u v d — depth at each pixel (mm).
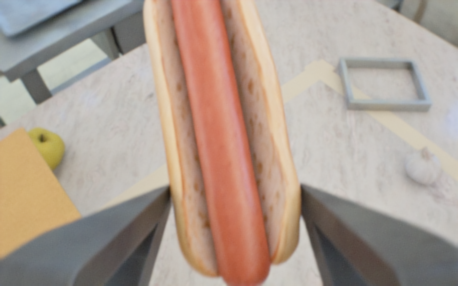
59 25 673
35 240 85
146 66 668
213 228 130
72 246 83
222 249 126
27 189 325
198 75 135
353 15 729
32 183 328
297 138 561
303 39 690
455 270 69
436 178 509
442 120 568
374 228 92
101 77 659
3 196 323
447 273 69
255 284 123
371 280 82
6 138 360
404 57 653
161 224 134
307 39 689
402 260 73
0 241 300
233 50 151
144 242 123
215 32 137
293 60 658
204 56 135
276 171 135
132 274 113
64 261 75
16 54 633
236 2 139
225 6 148
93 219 102
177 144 138
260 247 126
